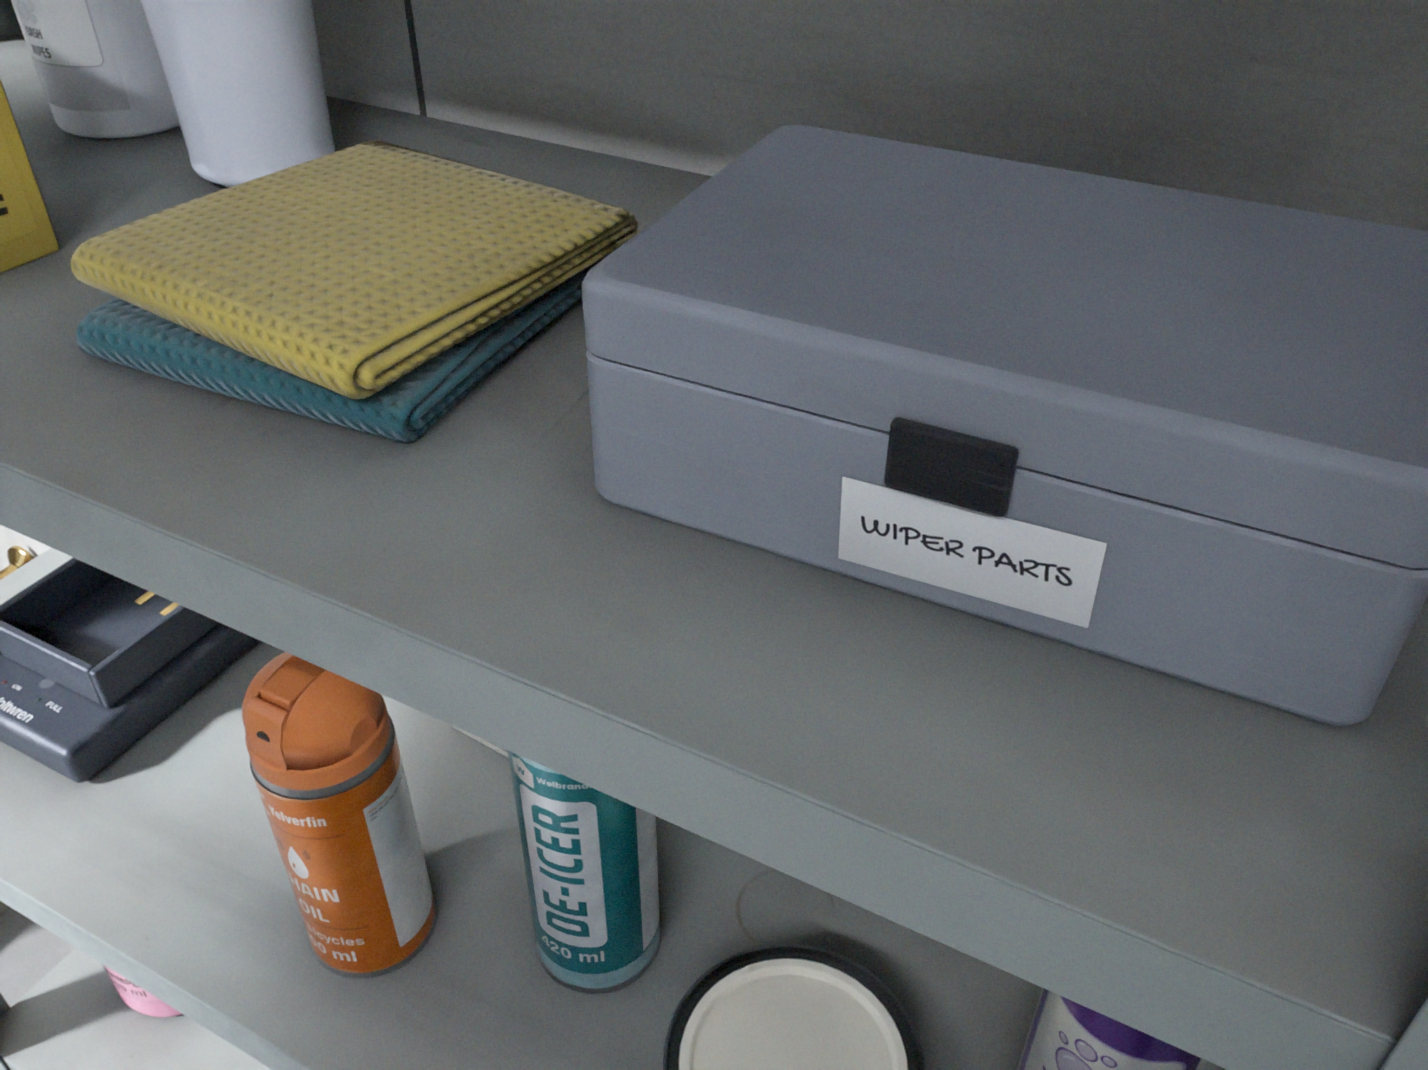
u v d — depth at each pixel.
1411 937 0.249
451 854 0.675
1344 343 0.295
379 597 0.332
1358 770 0.284
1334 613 0.275
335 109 0.650
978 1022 0.597
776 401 0.314
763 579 0.339
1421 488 0.251
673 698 0.302
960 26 0.489
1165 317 0.305
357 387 0.371
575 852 0.538
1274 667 0.290
